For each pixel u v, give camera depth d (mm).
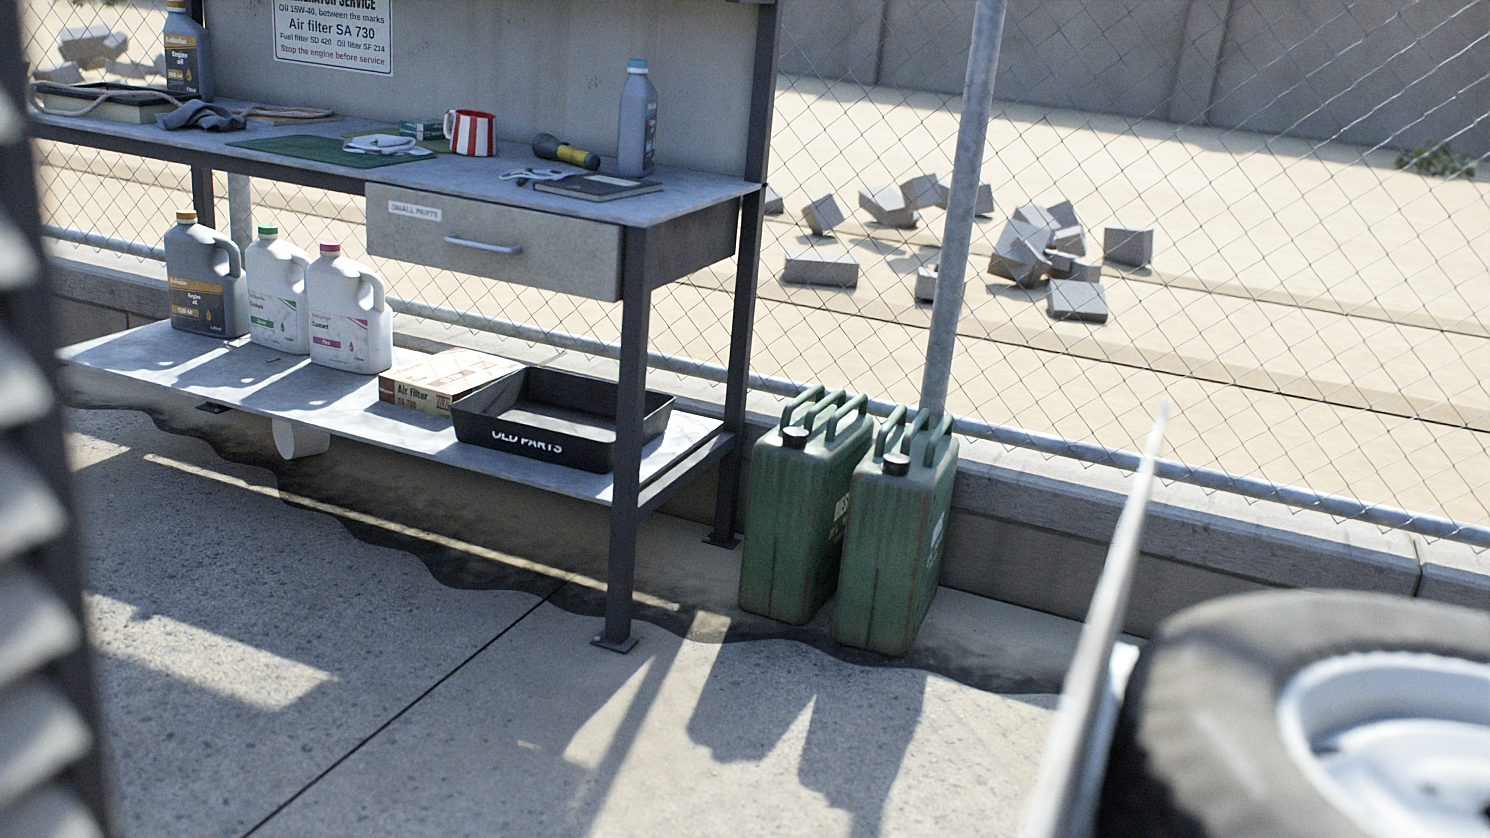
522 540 2882
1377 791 928
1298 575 2525
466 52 2880
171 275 3111
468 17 2851
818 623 2641
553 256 2260
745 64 2631
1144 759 900
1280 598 1125
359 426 2658
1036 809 580
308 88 3081
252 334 3104
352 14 2968
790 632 2595
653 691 2342
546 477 2491
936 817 2063
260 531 2814
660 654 2469
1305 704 1000
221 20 3122
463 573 2712
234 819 1909
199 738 2088
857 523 2460
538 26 2790
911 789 2128
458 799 2000
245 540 2767
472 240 2317
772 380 2956
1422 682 1063
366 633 2446
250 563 2670
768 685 2397
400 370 2835
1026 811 2099
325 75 3050
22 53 546
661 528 3004
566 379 2862
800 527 2537
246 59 3128
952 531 2798
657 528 3002
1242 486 2600
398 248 2388
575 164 2643
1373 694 1053
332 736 2126
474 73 2888
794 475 2508
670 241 2387
